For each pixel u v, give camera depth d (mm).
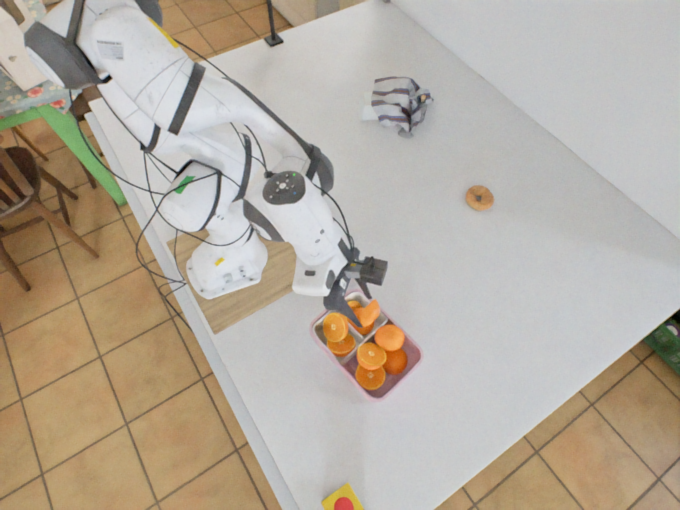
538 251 1243
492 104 1549
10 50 1579
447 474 951
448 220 1292
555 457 1763
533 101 1479
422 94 1415
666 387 1914
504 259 1228
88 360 1930
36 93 1692
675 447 1789
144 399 1850
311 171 724
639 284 1195
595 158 1380
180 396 1859
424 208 1313
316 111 1516
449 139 1459
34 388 1865
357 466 956
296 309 1141
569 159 1423
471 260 1224
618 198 1345
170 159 1394
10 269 1977
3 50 1563
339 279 771
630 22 1109
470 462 964
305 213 635
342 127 1479
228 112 675
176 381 1890
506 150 1438
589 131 1353
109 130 1454
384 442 982
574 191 1356
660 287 1191
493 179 1375
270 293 1149
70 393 1857
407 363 1057
